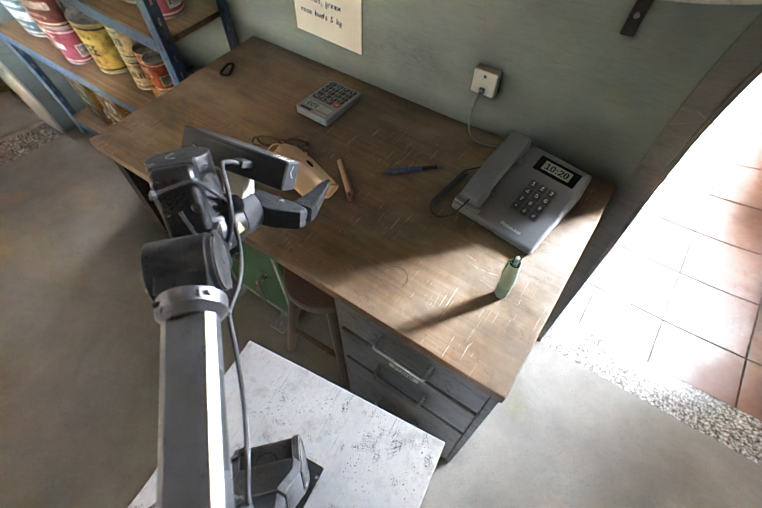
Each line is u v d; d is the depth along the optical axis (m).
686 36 0.699
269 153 0.438
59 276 1.711
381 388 1.138
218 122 1.059
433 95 1.055
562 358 1.512
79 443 1.367
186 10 1.241
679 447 1.353
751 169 2.012
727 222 1.845
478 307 0.772
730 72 0.702
